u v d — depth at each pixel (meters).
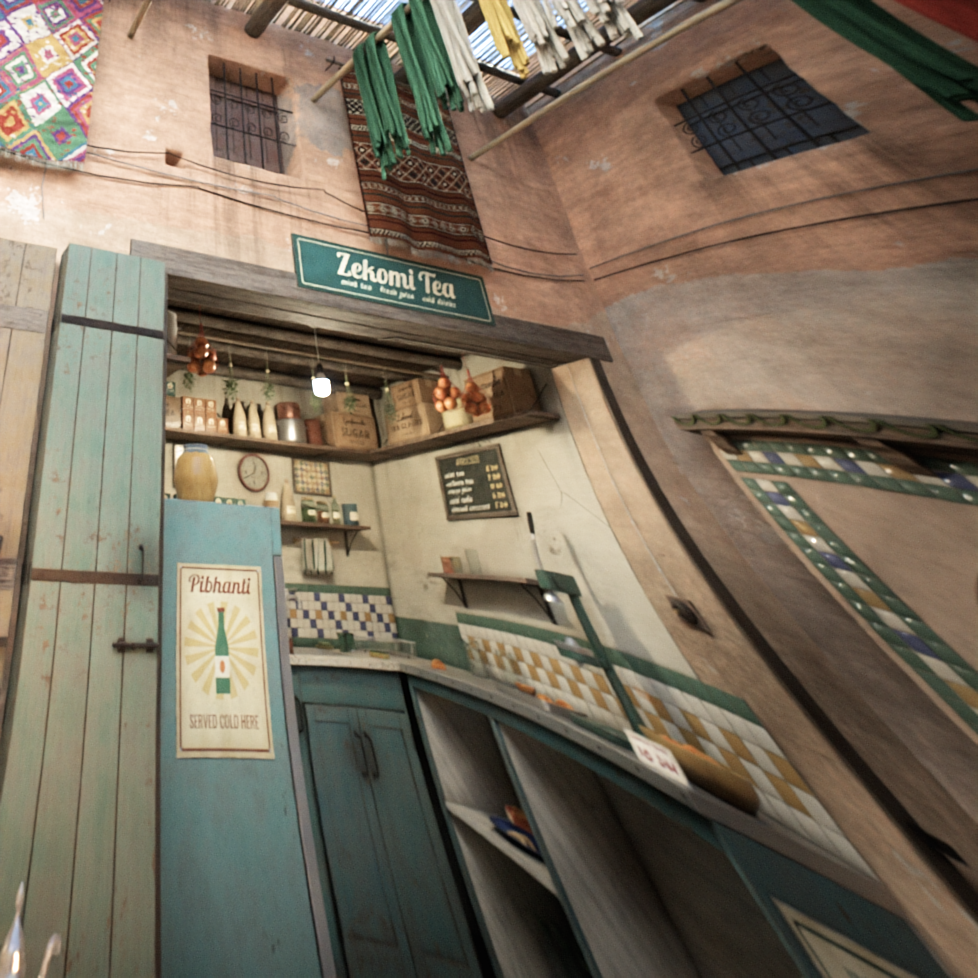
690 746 2.940
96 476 2.152
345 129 3.816
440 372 4.538
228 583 2.384
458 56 2.710
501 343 3.415
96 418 2.252
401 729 3.585
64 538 2.023
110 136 3.136
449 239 3.536
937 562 2.830
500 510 3.832
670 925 3.222
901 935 2.796
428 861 3.409
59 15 3.341
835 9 2.682
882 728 2.996
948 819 2.909
